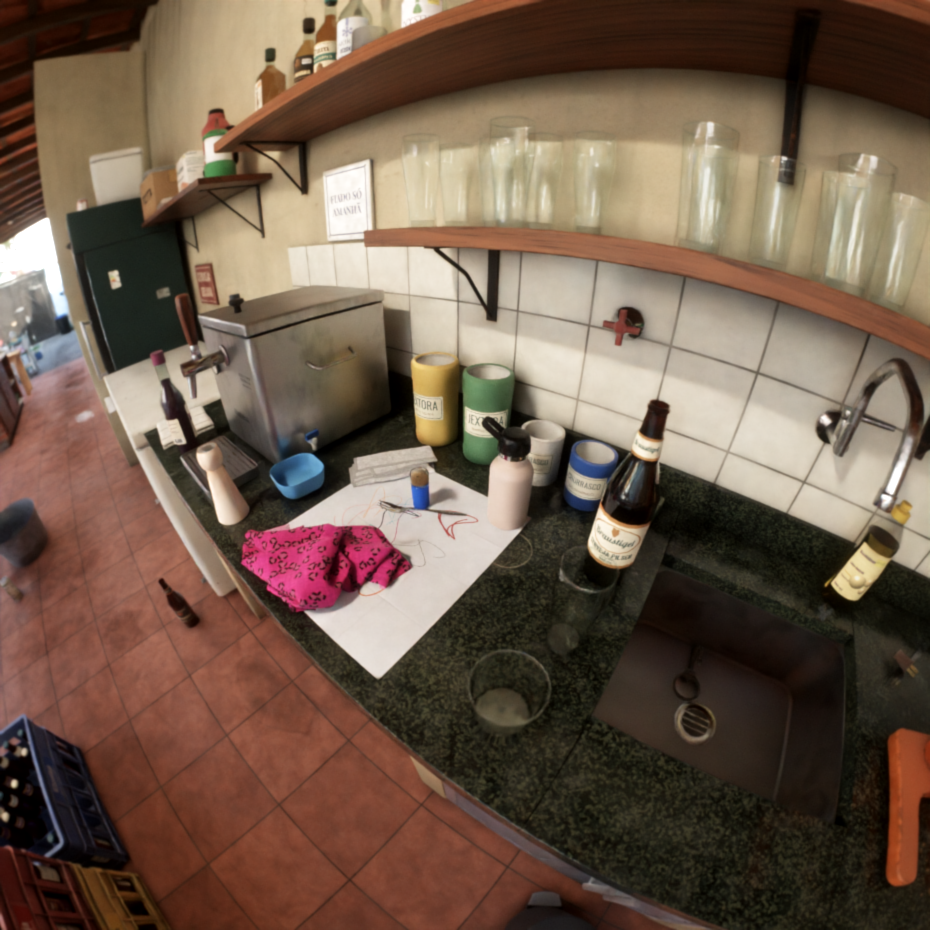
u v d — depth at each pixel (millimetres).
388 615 493
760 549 575
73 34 715
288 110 551
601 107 433
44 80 748
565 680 415
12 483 2048
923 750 199
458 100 551
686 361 556
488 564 573
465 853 758
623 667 598
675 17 215
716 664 578
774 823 227
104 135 1257
